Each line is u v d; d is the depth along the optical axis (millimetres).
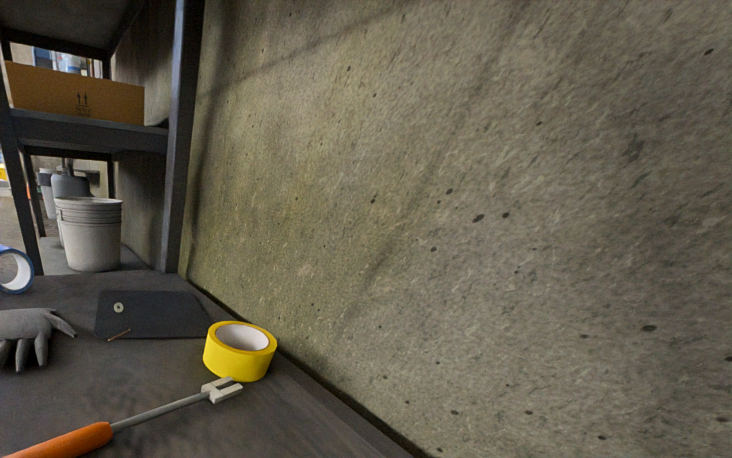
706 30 152
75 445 240
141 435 279
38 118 578
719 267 158
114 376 359
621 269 185
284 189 438
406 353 314
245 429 295
